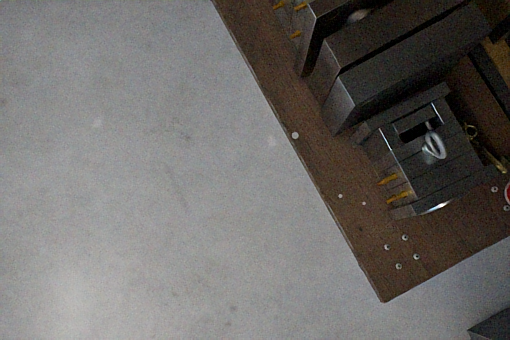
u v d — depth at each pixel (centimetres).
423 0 88.7
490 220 108.5
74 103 127.4
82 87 127.9
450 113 95.5
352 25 88.2
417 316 120.9
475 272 122.2
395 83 87.0
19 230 123.5
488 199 109.1
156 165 125.4
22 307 121.2
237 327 120.5
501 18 119.5
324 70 96.2
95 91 127.8
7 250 122.9
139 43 129.4
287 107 111.7
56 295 121.6
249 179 125.0
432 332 120.4
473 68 112.7
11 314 121.1
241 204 124.2
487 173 94.1
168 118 126.9
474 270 122.2
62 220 123.8
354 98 86.6
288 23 108.9
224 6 114.6
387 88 87.2
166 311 121.0
